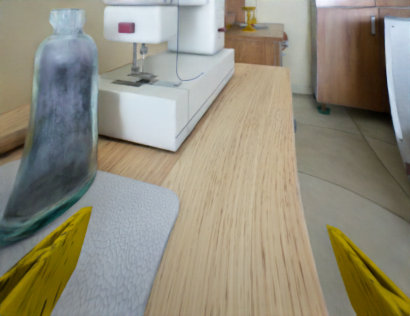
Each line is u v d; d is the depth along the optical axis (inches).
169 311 7.47
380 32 78.13
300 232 9.02
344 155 62.94
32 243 9.11
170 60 21.01
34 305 3.29
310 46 102.70
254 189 10.33
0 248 9.34
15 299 3.00
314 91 91.68
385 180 57.92
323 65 83.23
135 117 13.25
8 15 18.25
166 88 14.19
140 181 10.53
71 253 3.72
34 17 20.01
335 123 78.22
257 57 44.40
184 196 9.94
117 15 14.46
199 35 22.95
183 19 23.52
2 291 3.25
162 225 8.76
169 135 12.57
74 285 8.00
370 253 44.63
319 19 83.86
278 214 9.41
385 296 3.16
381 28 78.06
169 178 10.87
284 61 105.96
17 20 18.80
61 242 3.44
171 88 14.19
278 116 16.87
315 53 88.14
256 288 7.80
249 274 7.97
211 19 22.65
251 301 7.63
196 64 19.73
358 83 79.85
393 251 46.08
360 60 79.74
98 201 9.78
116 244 8.46
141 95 13.18
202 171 11.31
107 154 12.58
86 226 3.95
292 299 7.80
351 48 80.61
